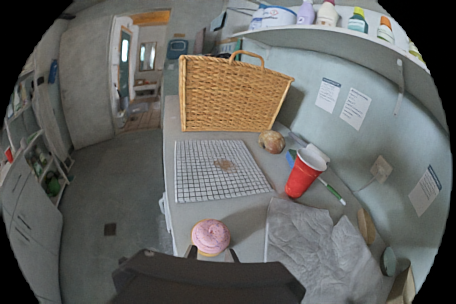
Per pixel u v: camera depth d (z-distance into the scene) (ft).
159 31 8.201
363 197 1.233
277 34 1.348
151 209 3.894
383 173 0.846
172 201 0.910
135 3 2.020
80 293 1.206
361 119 1.139
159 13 4.851
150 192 4.331
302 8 0.820
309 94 1.844
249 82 1.353
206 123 1.606
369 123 1.043
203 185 1.032
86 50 2.337
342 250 0.667
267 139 1.507
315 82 1.660
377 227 0.970
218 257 0.694
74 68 2.476
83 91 3.576
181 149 1.314
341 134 1.489
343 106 1.350
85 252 2.175
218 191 1.015
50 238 1.355
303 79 1.855
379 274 0.375
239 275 0.207
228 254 0.387
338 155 1.590
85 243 2.360
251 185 1.107
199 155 1.289
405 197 0.616
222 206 0.955
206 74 1.183
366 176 1.189
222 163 1.253
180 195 0.928
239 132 1.804
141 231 3.305
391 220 0.778
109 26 2.236
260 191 1.077
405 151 0.608
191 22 3.924
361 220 0.930
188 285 0.170
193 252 0.368
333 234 0.788
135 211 3.697
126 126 7.248
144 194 4.219
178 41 4.371
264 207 1.002
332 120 1.581
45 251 0.937
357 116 1.185
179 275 0.183
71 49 1.656
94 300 1.322
